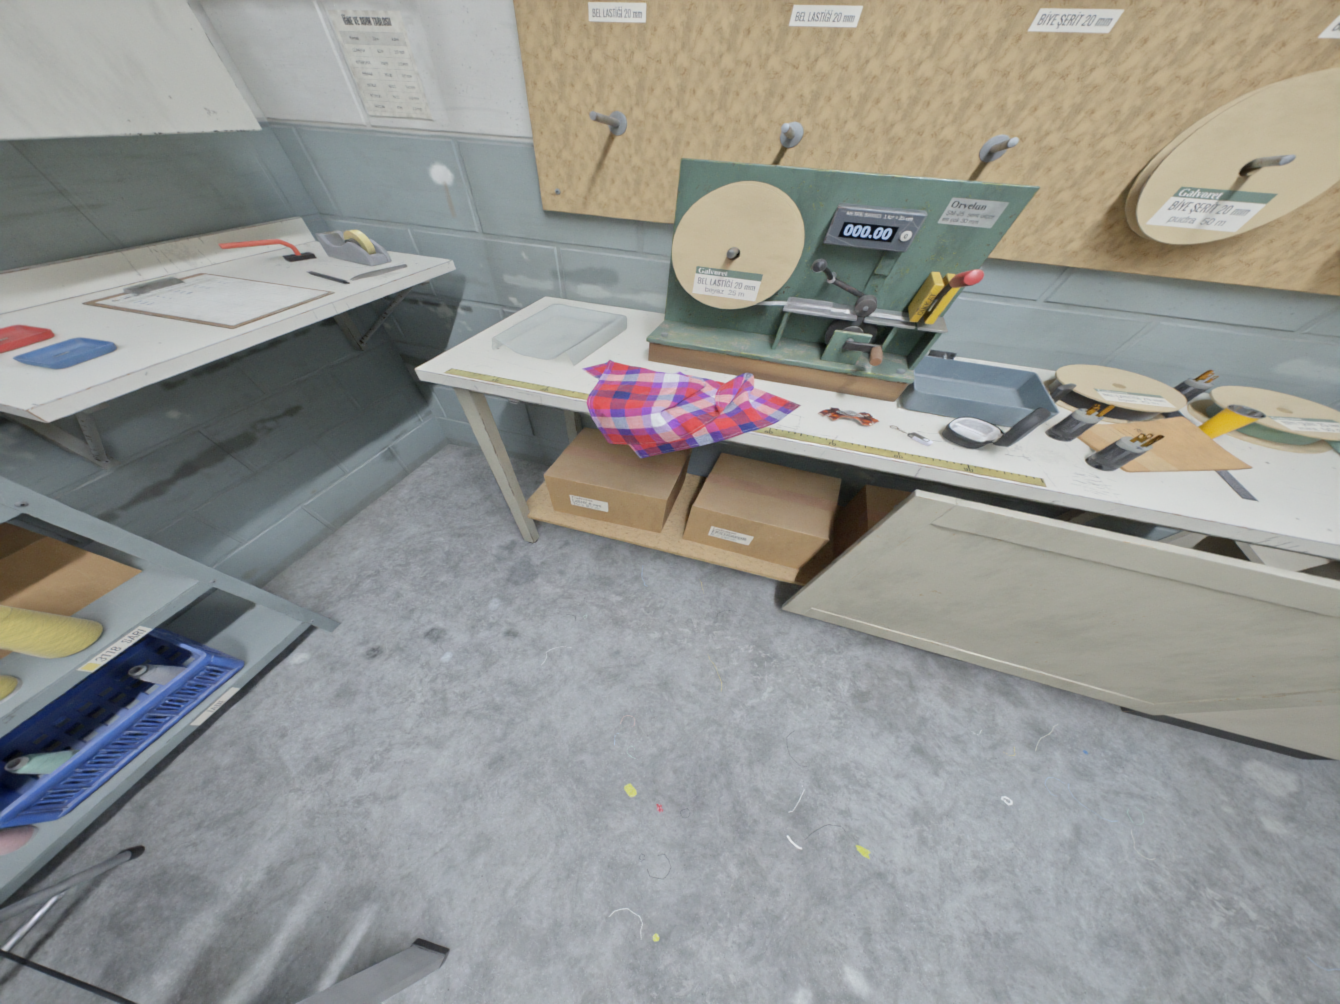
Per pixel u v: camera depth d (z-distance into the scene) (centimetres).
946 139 61.9
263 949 76.4
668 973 76.2
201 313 70.3
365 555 140.7
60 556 72.4
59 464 81.3
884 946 79.8
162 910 79.5
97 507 88.6
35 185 67.4
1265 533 54.8
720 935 80.0
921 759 103.0
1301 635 64.9
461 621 124.7
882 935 80.8
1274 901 86.6
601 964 76.7
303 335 113.2
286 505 127.1
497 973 75.5
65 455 81.6
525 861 86.5
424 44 71.4
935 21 53.4
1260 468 64.6
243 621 109.7
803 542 107.2
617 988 74.7
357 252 90.8
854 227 59.2
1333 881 89.2
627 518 125.0
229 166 87.3
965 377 79.9
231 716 103.9
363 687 110.1
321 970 74.9
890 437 66.7
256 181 92.1
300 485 128.8
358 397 135.6
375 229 104.7
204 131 67.4
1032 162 61.4
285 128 89.9
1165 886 87.6
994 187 53.8
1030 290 76.4
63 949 75.5
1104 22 50.0
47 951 75.3
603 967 76.5
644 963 77.0
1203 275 66.5
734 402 70.1
